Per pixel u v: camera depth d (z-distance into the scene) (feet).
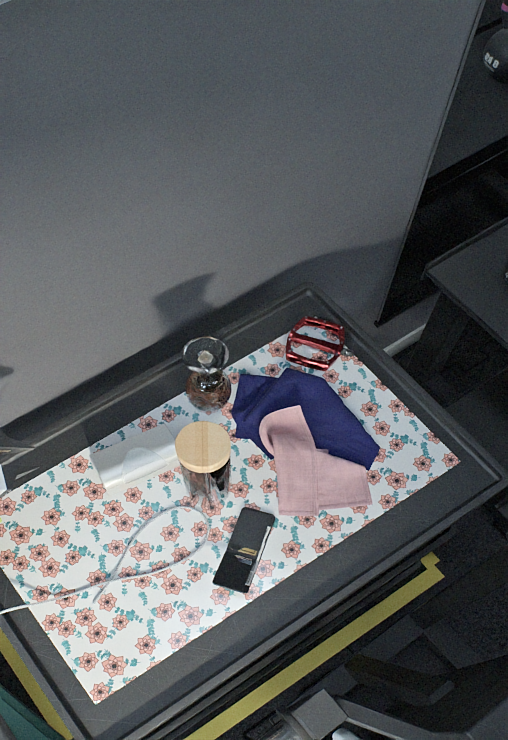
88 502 4.283
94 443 4.435
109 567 4.130
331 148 4.107
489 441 6.402
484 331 7.968
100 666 3.915
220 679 3.838
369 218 5.049
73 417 4.441
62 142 2.978
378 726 3.763
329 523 4.236
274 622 4.012
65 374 4.423
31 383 4.288
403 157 4.644
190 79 3.099
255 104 3.456
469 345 7.897
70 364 4.364
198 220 3.937
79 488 4.318
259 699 6.451
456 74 4.227
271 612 4.034
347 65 3.610
